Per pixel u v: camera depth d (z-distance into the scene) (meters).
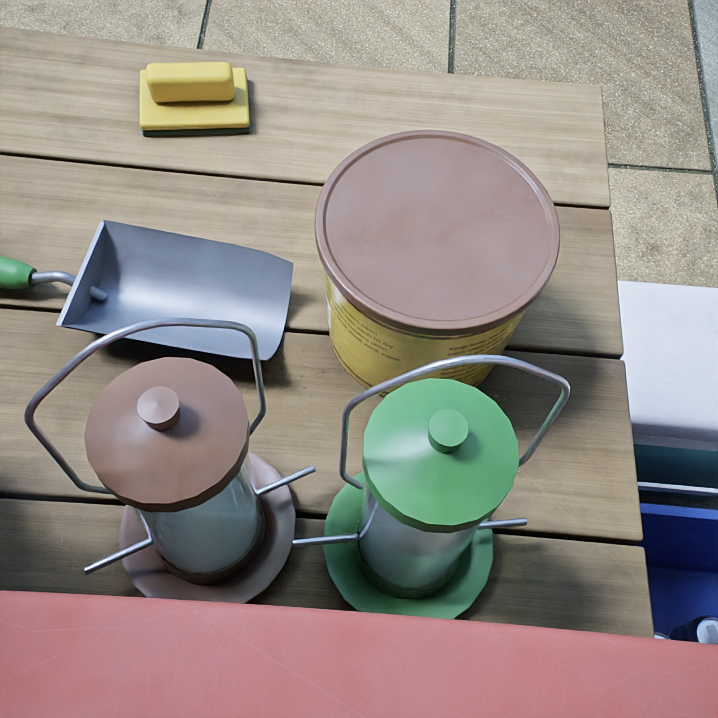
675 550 1.342
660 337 1.290
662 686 0.306
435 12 2.105
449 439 0.365
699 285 1.755
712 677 0.308
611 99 1.997
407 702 0.298
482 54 2.046
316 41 2.033
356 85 0.741
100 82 0.724
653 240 1.805
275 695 0.296
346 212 0.514
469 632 0.310
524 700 0.300
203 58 0.745
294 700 0.296
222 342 0.597
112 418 0.380
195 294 0.619
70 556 0.532
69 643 0.301
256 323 0.615
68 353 0.599
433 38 2.062
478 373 0.573
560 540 0.555
